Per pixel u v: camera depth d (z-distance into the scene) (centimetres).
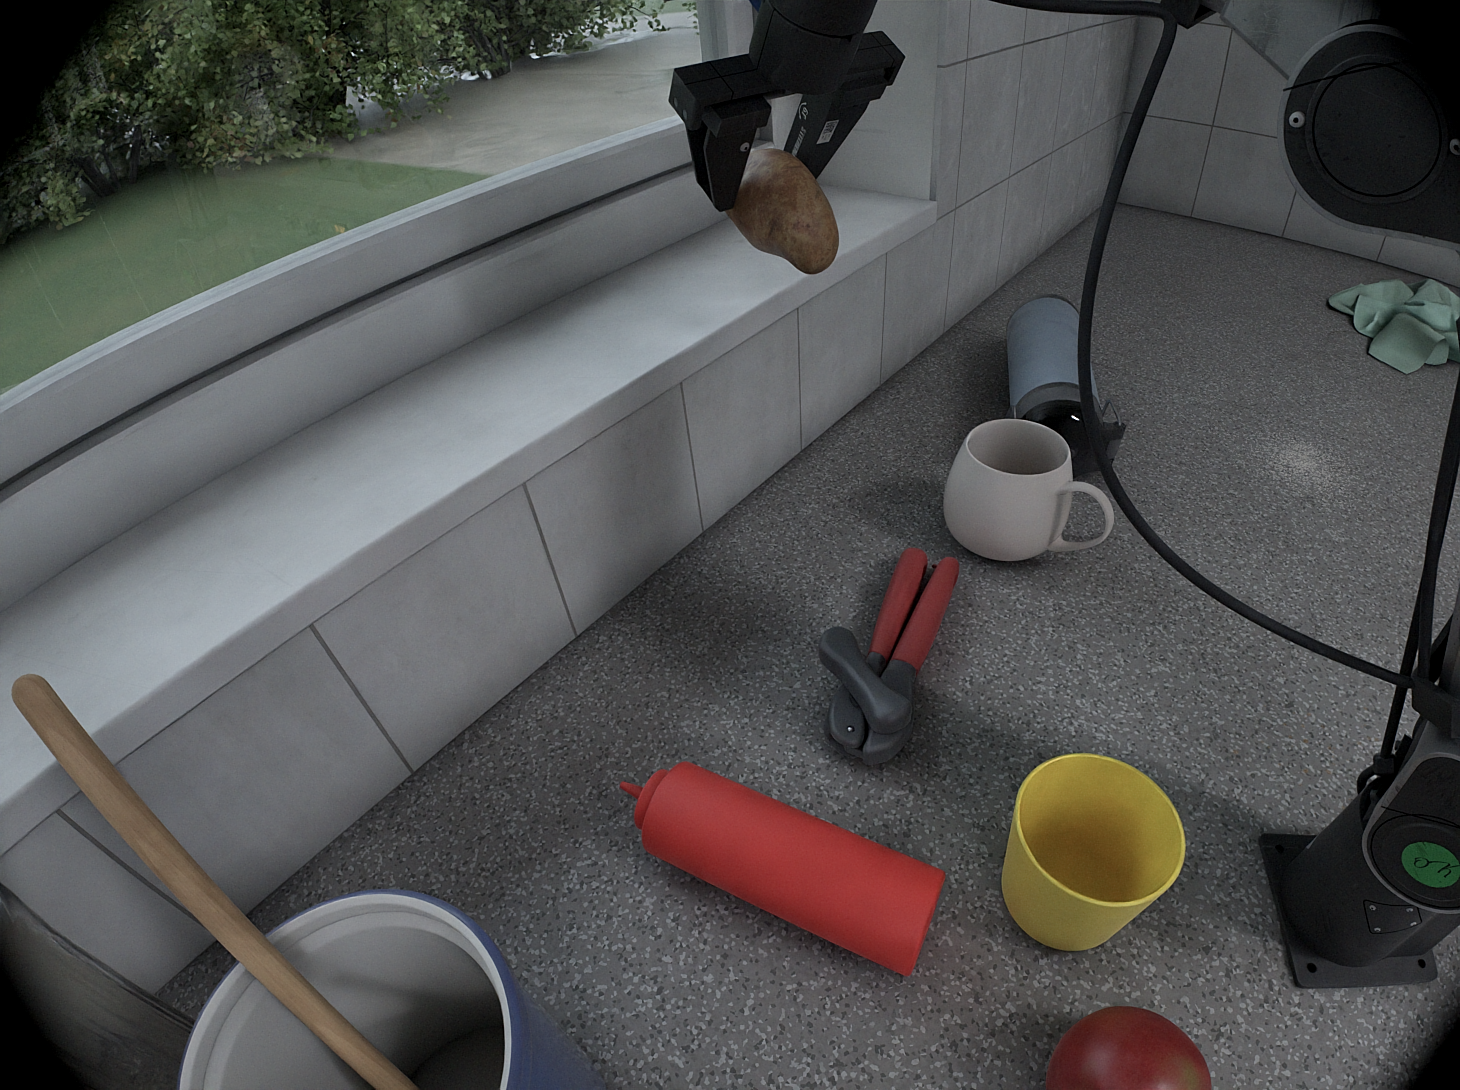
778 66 37.5
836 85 39.1
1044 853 40.9
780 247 45.4
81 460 39.0
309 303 48.1
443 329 55.2
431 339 54.8
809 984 37.2
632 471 54.2
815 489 68.1
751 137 41.7
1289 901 36.4
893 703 43.0
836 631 47.4
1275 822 41.0
